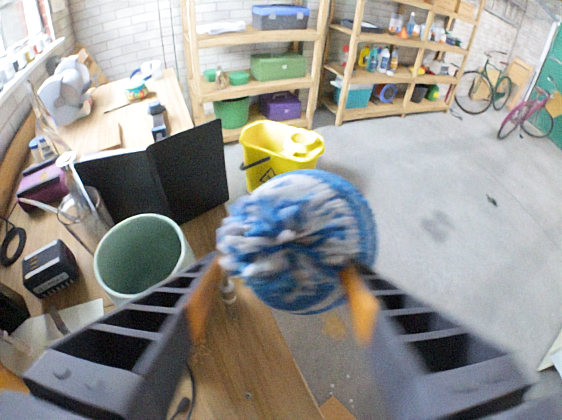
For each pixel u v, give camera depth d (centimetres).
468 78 352.9
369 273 11.3
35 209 56.3
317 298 14.5
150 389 5.2
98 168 39.4
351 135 250.6
